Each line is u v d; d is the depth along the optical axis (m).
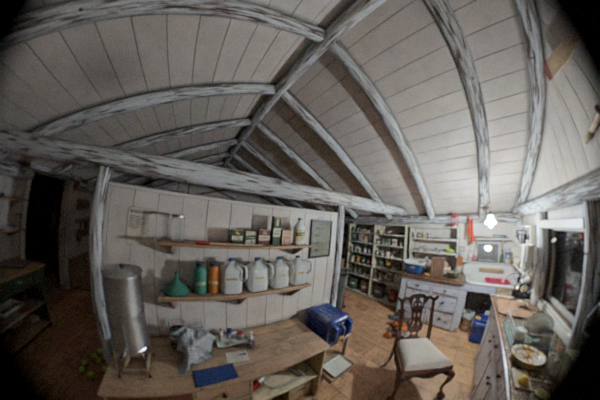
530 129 0.597
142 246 0.801
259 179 1.273
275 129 2.866
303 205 5.514
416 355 0.860
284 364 0.749
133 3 0.304
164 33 0.644
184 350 0.624
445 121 1.268
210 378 0.538
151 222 0.853
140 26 0.495
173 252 0.878
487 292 1.186
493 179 1.296
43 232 1.722
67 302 0.899
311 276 1.532
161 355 0.578
